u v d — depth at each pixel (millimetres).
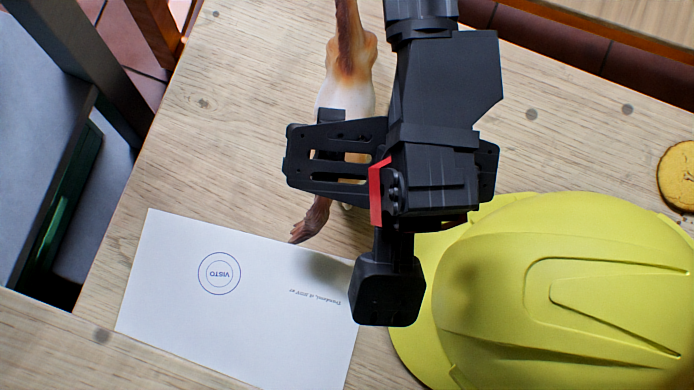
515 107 1167
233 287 1137
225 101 1161
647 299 978
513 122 1165
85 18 1010
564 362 983
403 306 878
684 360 1003
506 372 1010
